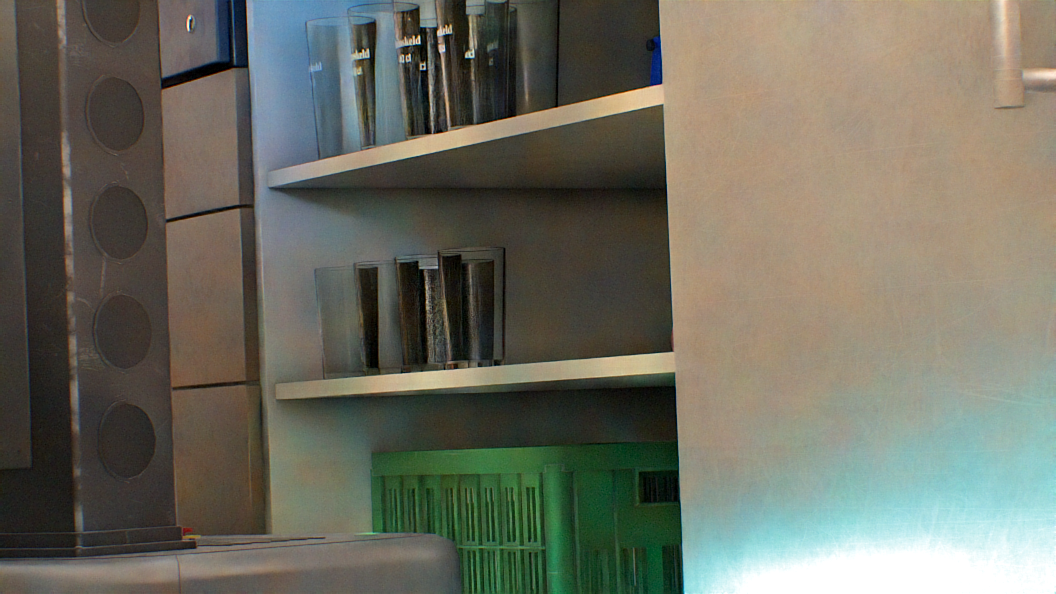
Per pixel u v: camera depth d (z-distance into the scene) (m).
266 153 3.563
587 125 2.983
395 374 3.287
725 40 2.644
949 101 2.372
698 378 2.690
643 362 2.850
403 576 2.585
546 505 3.208
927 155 2.398
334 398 3.587
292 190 3.576
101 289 2.490
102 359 2.485
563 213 3.747
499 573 3.290
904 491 2.431
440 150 3.190
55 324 2.476
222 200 3.598
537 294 3.724
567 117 2.963
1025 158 2.293
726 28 2.642
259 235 3.558
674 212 2.719
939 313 2.388
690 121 2.694
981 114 2.338
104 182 2.499
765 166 2.594
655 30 3.824
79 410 2.465
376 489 3.522
